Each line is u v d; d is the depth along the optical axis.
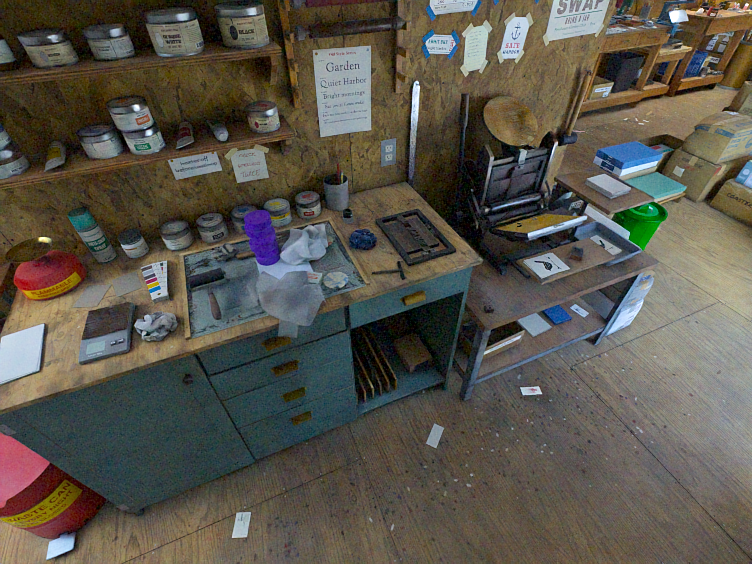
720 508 1.553
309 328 1.214
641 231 2.464
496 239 1.868
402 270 1.278
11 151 1.013
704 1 4.909
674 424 1.813
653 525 1.512
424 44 1.385
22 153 1.054
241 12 1.000
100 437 1.152
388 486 1.629
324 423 1.647
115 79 1.102
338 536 1.498
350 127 1.474
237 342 1.127
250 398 1.325
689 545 1.463
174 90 1.175
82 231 1.234
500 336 1.956
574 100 1.837
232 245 1.327
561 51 1.634
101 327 1.084
